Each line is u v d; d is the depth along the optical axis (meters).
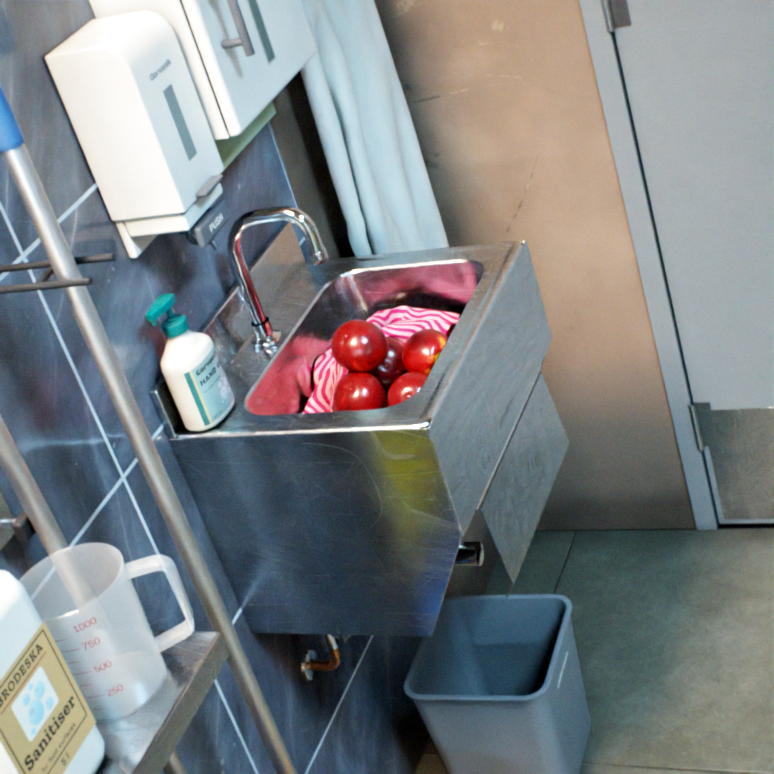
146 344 1.850
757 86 2.310
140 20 1.722
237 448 1.850
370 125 2.348
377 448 1.773
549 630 2.424
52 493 1.667
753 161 2.382
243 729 2.010
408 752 2.483
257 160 2.128
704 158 2.407
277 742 1.787
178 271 1.925
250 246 2.097
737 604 2.628
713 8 2.264
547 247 2.597
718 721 2.409
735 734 2.375
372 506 1.830
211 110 1.808
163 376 1.871
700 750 2.368
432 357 1.899
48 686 1.314
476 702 2.252
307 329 2.070
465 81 2.469
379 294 2.148
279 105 2.217
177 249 1.926
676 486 2.797
